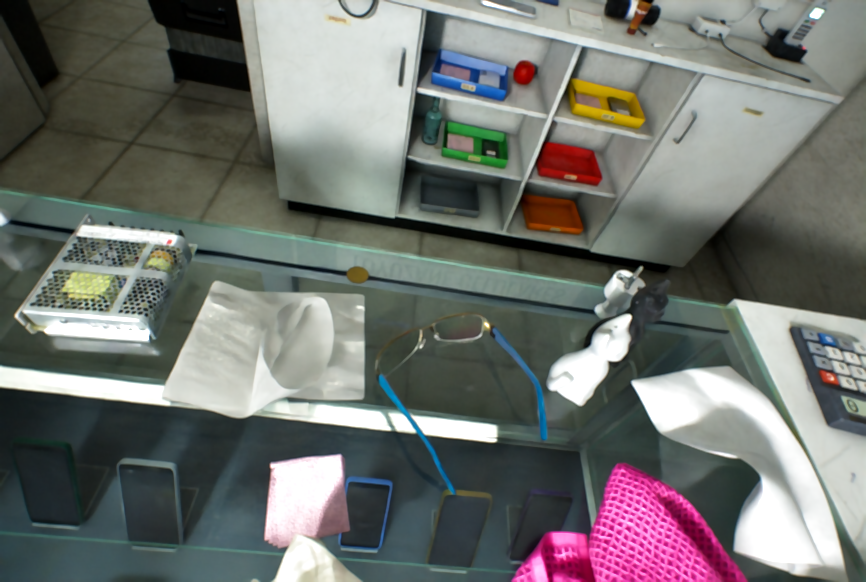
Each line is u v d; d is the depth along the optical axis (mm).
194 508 712
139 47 2450
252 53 1665
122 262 431
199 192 1846
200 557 674
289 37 1300
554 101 1438
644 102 1635
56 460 611
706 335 569
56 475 621
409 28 1268
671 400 455
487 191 2050
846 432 483
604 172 1830
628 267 2065
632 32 1343
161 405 801
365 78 1385
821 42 1566
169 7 1962
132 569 650
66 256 402
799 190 1855
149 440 762
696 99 1392
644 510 342
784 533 339
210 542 688
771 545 337
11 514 663
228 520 710
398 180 1683
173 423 786
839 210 1673
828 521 391
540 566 324
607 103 1630
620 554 325
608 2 1399
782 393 501
